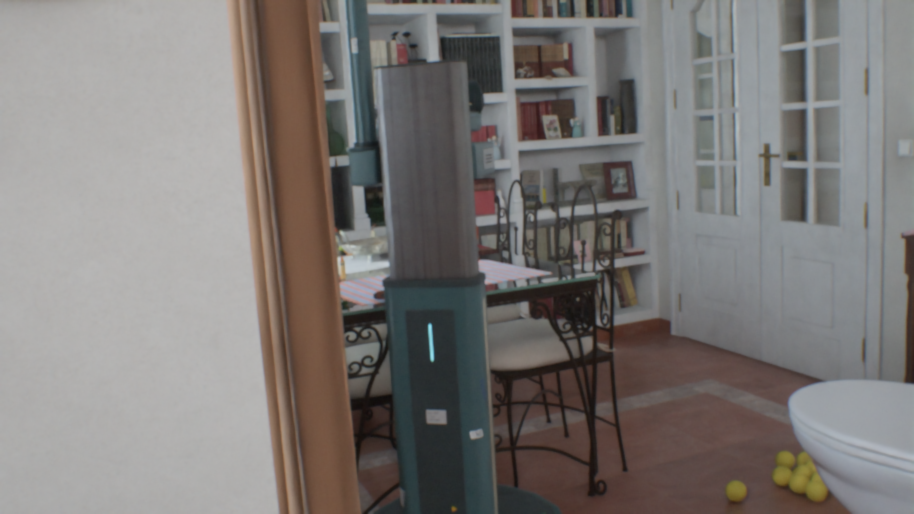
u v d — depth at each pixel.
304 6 1.213
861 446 1.693
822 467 1.853
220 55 1.060
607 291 4.729
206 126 1.064
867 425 1.775
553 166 4.789
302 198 1.242
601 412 3.444
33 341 1.011
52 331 1.018
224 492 1.128
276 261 1.492
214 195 1.078
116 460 1.067
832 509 2.448
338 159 3.922
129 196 1.036
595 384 2.605
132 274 1.049
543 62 4.442
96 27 0.998
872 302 3.321
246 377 1.122
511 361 2.600
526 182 4.560
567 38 4.553
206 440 1.110
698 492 2.636
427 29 4.029
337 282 1.205
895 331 3.243
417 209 1.768
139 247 1.048
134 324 1.057
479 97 2.007
